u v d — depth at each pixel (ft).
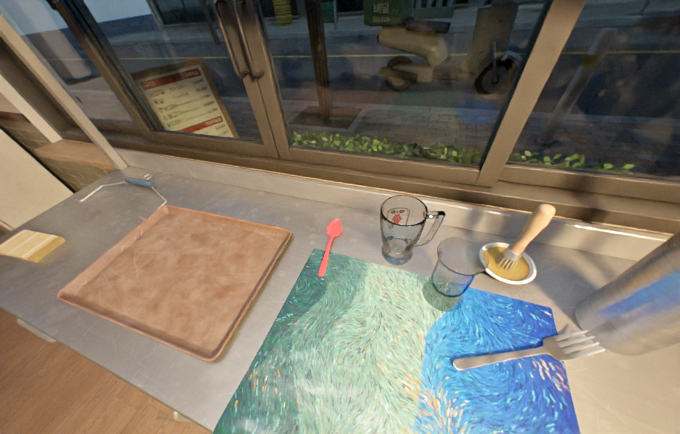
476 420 0.998
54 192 4.545
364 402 1.071
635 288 0.954
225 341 1.252
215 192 2.288
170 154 3.217
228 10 1.782
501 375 1.098
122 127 3.488
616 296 1.028
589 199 1.864
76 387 3.762
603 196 1.874
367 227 1.809
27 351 4.229
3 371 4.025
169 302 1.493
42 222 2.187
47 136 3.830
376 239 1.721
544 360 1.124
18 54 1.946
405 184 2.237
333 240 1.748
